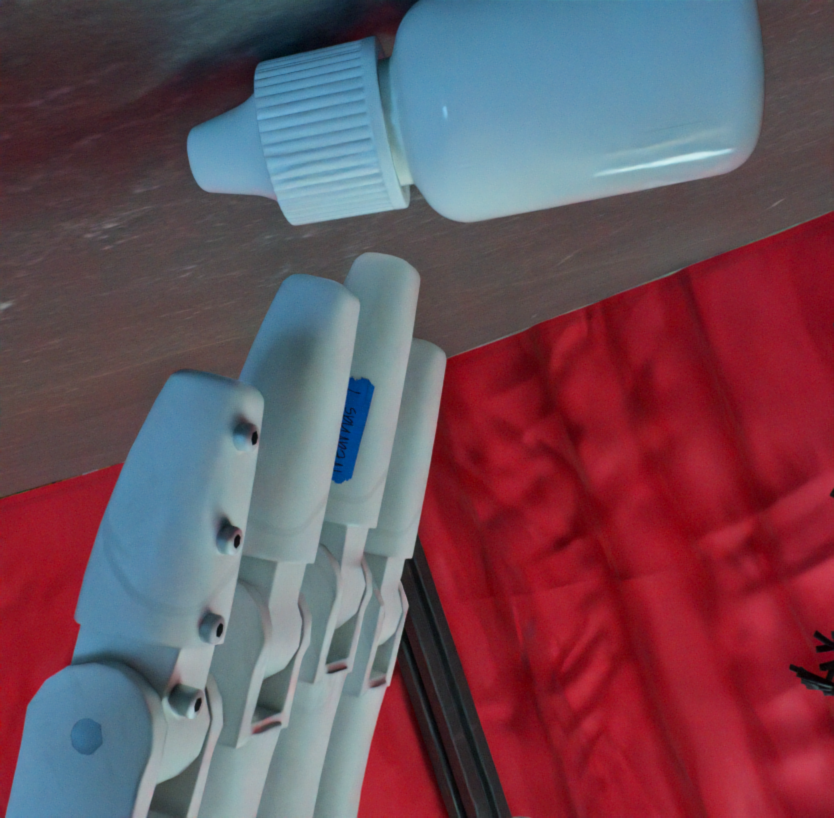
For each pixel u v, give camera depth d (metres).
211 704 0.114
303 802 0.145
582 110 0.127
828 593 0.867
